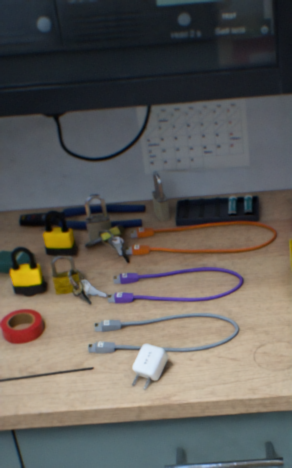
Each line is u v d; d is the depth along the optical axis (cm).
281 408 145.3
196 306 160.8
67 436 151.4
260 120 177.1
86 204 172.8
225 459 154.8
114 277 166.6
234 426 150.7
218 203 182.4
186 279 166.5
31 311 159.9
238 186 185.0
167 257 171.7
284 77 128.0
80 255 174.1
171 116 176.2
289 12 123.0
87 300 162.8
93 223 174.5
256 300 160.8
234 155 180.9
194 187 185.0
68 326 159.4
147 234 176.4
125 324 157.6
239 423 150.3
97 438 151.7
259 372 147.7
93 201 186.4
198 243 174.1
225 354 151.4
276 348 151.5
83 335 157.4
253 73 127.7
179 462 150.7
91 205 186.1
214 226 177.7
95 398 146.2
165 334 156.1
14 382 150.3
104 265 171.3
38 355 154.6
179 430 151.0
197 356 151.5
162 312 160.3
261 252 170.6
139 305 162.1
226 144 179.6
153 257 172.0
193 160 181.4
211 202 182.5
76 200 186.2
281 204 181.4
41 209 186.4
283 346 151.8
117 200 186.4
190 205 182.7
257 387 145.3
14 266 163.5
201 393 145.3
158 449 153.3
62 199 186.1
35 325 157.1
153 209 183.5
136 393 146.4
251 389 145.1
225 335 154.8
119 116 176.2
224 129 177.8
